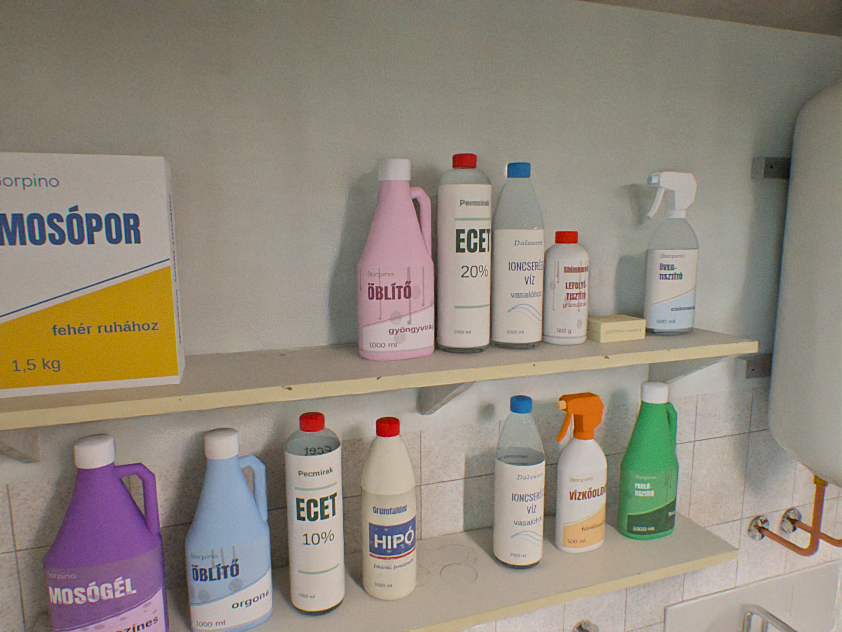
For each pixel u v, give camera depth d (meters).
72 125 0.770
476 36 0.935
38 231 0.641
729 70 1.109
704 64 1.088
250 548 0.792
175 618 0.834
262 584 0.811
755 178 1.154
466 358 0.833
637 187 1.080
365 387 0.732
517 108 0.977
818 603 1.420
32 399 0.649
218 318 0.868
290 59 0.848
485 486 1.067
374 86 0.893
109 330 0.677
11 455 0.745
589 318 0.972
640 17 1.028
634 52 1.035
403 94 0.910
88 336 0.672
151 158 0.664
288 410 0.924
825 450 0.989
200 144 0.825
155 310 0.689
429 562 0.968
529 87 0.978
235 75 0.827
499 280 0.876
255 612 0.808
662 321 0.983
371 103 0.896
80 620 0.725
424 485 1.025
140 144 0.800
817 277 0.988
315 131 0.874
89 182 0.649
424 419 1.006
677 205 0.969
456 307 0.844
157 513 0.769
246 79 0.832
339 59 0.870
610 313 1.102
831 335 0.968
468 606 0.857
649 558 0.976
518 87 0.972
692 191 0.974
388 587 0.862
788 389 1.063
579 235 1.054
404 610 0.849
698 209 1.134
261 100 0.843
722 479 1.265
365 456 0.980
